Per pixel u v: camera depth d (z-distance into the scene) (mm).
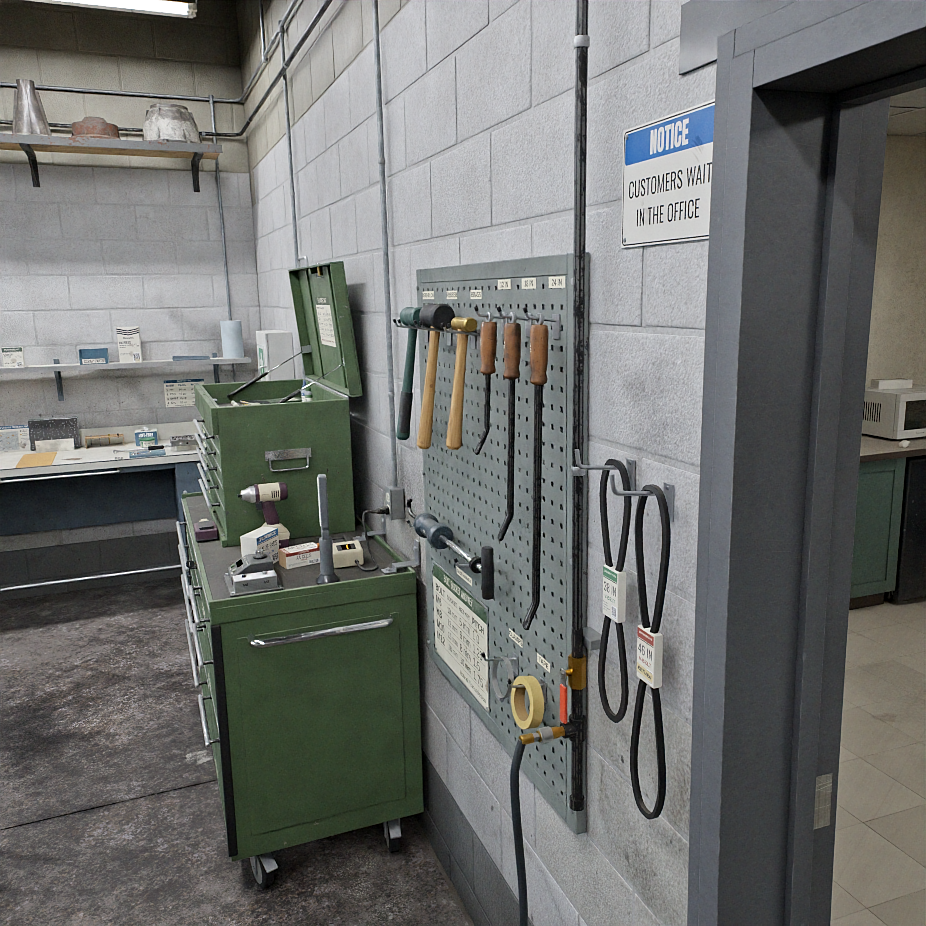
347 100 2905
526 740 1550
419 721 2657
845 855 2719
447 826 2602
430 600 2466
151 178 5054
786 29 1000
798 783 1284
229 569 2543
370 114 2662
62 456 4820
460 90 1961
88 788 3178
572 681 1564
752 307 1114
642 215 1311
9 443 4996
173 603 5051
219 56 5071
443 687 2508
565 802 1727
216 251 5256
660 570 1297
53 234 4923
